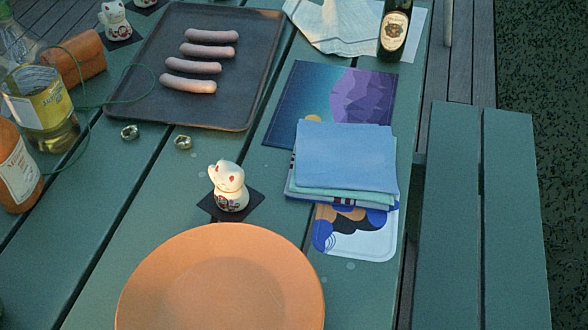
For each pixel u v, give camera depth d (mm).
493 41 2391
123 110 998
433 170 1284
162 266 731
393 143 931
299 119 963
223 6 1219
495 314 1028
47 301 731
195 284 720
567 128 2003
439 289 1065
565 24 2483
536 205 1210
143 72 1077
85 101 1005
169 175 889
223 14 1224
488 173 1277
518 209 1202
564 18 2511
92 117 988
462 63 2279
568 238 1663
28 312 720
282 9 1227
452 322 1017
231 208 821
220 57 1094
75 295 751
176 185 874
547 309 1035
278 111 994
